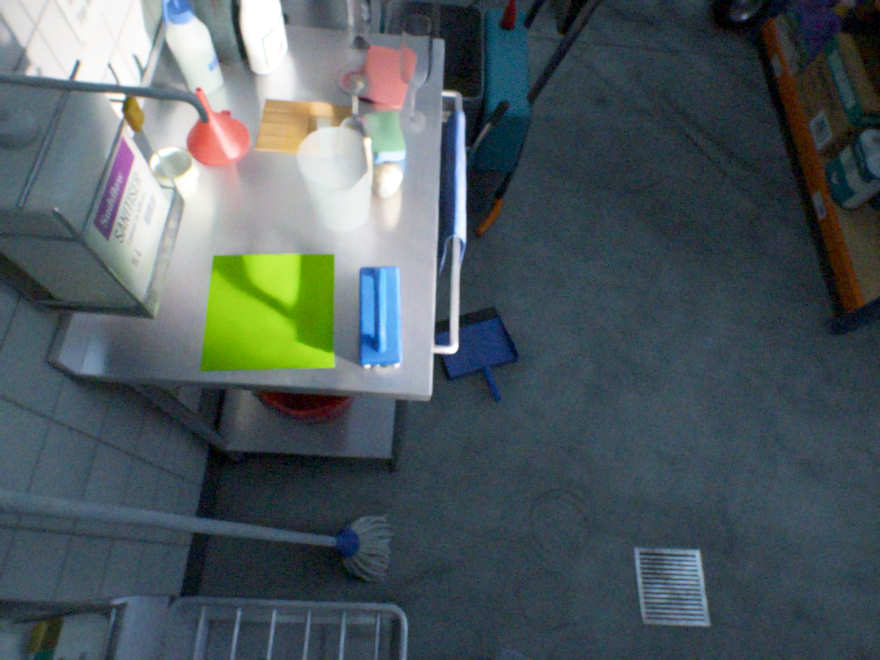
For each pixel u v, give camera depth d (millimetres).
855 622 1626
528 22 1643
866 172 1931
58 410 832
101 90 529
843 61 2072
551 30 2562
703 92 2474
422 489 1684
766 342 1983
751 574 1658
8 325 713
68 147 596
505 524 1662
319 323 908
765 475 1785
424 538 1628
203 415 1474
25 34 709
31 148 590
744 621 1604
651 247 2112
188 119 1061
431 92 1137
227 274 931
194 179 960
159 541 1239
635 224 2150
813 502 1761
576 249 2082
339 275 949
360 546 1404
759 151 2356
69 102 618
